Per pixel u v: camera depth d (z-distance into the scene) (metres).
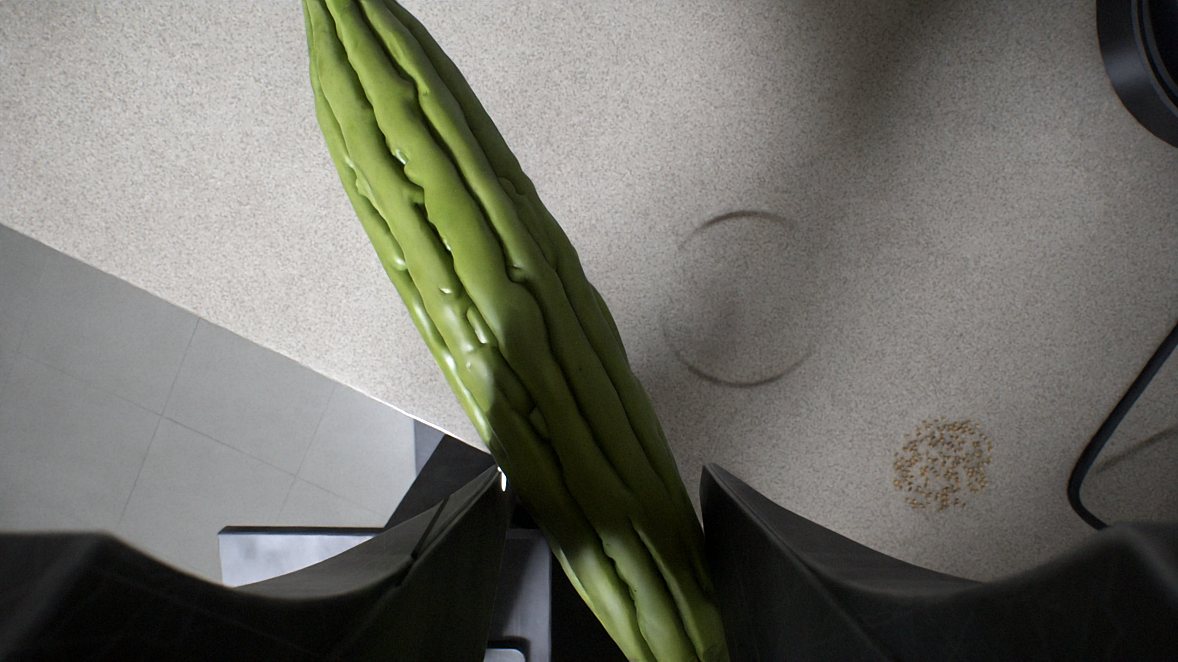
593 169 0.329
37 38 0.310
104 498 1.306
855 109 0.326
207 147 0.322
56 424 1.271
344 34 0.113
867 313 0.348
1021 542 0.380
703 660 0.134
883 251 0.342
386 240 0.116
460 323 0.112
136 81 0.315
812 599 0.074
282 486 1.310
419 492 0.652
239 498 1.313
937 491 0.371
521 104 0.322
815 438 0.363
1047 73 0.325
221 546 0.422
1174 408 0.364
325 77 0.114
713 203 0.334
